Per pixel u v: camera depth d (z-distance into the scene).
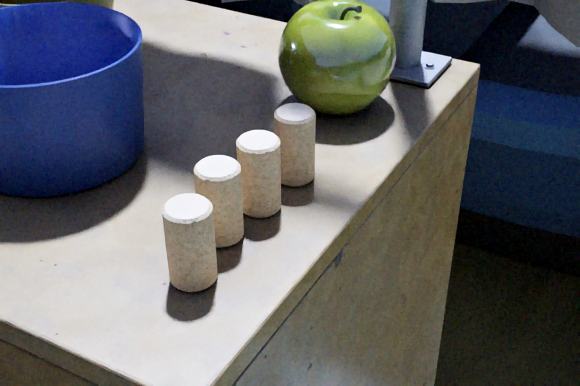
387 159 0.483
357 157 0.485
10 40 0.495
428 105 0.542
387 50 0.501
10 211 0.437
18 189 0.442
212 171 0.389
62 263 0.399
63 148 0.427
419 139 0.507
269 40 0.634
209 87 0.564
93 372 0.348
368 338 0.531
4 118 0.410
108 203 0.443
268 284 0.386
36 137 0.419
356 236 0.448
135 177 0.466
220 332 0.358
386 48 0.500
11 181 0.439
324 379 0.469
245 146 0.409
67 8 0.495
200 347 0.351
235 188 0.392
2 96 0.402
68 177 0.440
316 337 0.435
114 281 0.388
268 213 0.429
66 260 0.401
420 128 0.515
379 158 0.484
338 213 0.436
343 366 0.497
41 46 0.505
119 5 0.696
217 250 0.408
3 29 0.490
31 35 0.500
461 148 0.617
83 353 0.348
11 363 0.388
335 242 0.420
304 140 0.439
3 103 0.404
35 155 0.426
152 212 0.436
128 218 0.431
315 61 0.490
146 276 0.391
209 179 0.385
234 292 0.381
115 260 0.401
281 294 0.380
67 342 0.353
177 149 0.492
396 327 0.592
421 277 0.619
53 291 0.382
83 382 0.361
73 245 0.412
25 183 0.438
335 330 0.462
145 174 0.468
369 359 0.548
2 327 0.369
